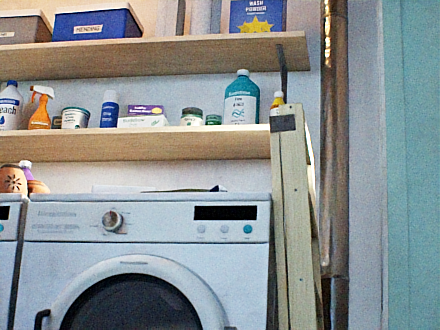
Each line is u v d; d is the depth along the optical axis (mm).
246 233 2234
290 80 3245
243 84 3086
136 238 2280
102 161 3249
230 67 3252
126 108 3319
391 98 2588
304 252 2245
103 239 2295
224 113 3086
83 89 3384
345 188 2930
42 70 3346
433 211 2445
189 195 2302
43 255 2313
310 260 2234
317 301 2382
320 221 2906
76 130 3013
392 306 2359
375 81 3185
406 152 2524
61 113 3193
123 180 3209
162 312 2726
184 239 2256
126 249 2280
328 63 3095
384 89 2624
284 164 2345
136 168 3218
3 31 3265
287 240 2265
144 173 3205
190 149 3090
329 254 2837
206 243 2256
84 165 3260
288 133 2376
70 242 2323
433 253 2400
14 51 3204
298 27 3323
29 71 3359
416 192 2474
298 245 2255
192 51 3147
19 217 2365
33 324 2245
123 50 3164
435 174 2484
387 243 2447
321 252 2860
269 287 2223
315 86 3218
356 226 2995
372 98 3162
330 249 2841
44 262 2305
